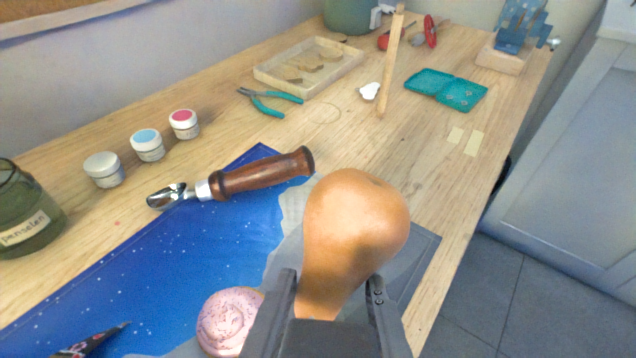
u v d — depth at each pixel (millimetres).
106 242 353
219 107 540
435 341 1006
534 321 1062
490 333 1029
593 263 1076
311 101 562
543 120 922
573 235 1058
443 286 332
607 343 1026
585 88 808
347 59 668
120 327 282
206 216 381
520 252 1244
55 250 344
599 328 1057
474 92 602
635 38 702
